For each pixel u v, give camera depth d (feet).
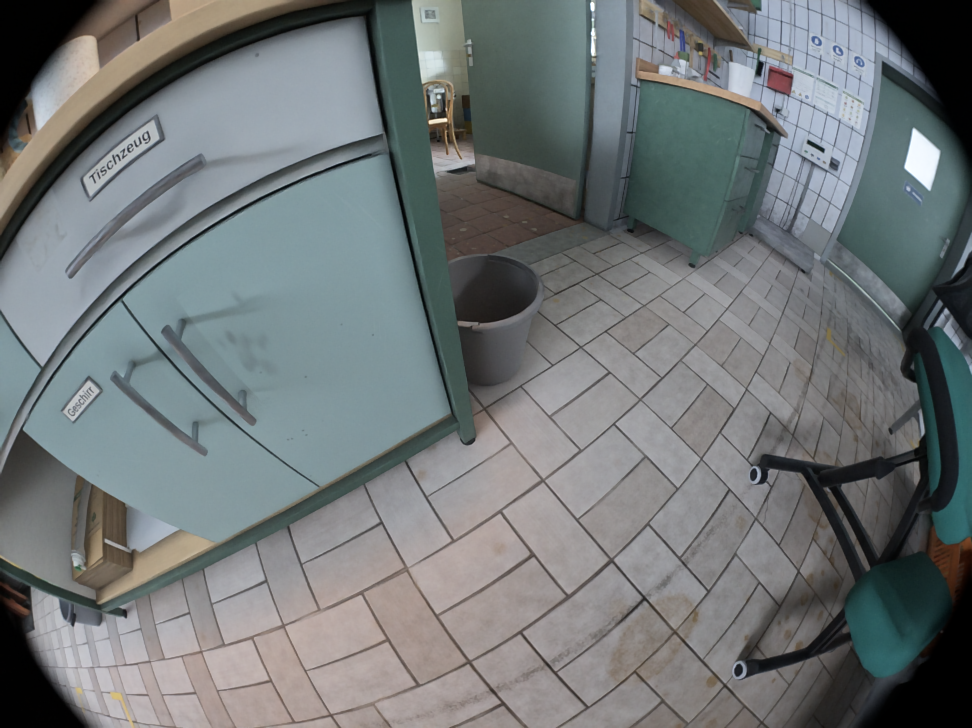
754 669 0.745
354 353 1.289
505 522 2.039
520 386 2.803
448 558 1.889
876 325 3.029
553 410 2.609
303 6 0.286
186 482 1.032
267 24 0.283
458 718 1.097
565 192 4.771
